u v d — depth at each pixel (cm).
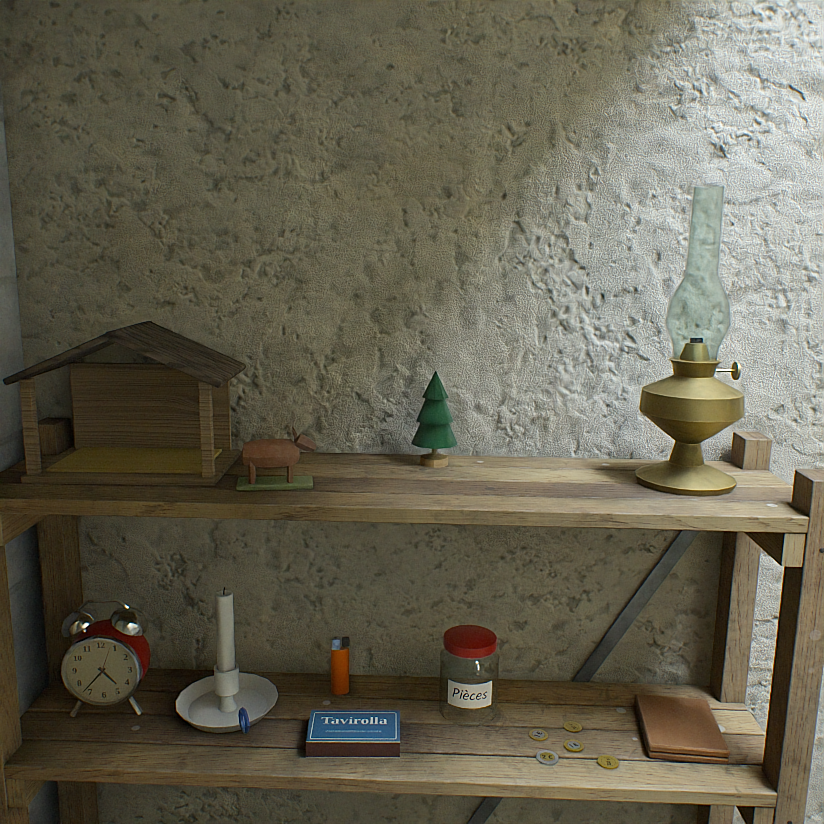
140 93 100.7
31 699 112.0
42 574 107.9
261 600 113.3
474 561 110.9
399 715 99.8
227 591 102.1
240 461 102.7
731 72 97.5
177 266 104.7
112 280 105.4
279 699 107.1
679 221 101.1
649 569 110.1
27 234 104.7
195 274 104.8
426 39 98.1
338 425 107.9
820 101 97.7
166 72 100.1
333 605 113.0
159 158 102.1
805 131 98.4
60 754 94.9
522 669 113.8
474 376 105.9
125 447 104.2
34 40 100.0
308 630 113.9
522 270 103.0
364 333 105.4
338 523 110.6
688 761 95.3
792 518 83.4
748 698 113.2
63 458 98.2
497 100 99.2
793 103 97.9
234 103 100.5
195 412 103.2
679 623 111.5
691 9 96.3
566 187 100.8
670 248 101.8
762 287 102.2
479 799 118.0
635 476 97.7
